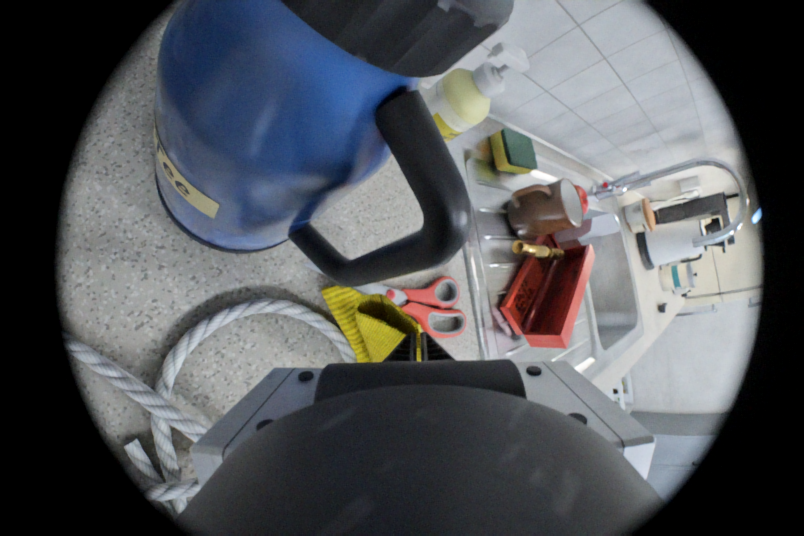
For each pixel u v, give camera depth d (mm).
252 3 80
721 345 2108
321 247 217
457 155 452
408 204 374
